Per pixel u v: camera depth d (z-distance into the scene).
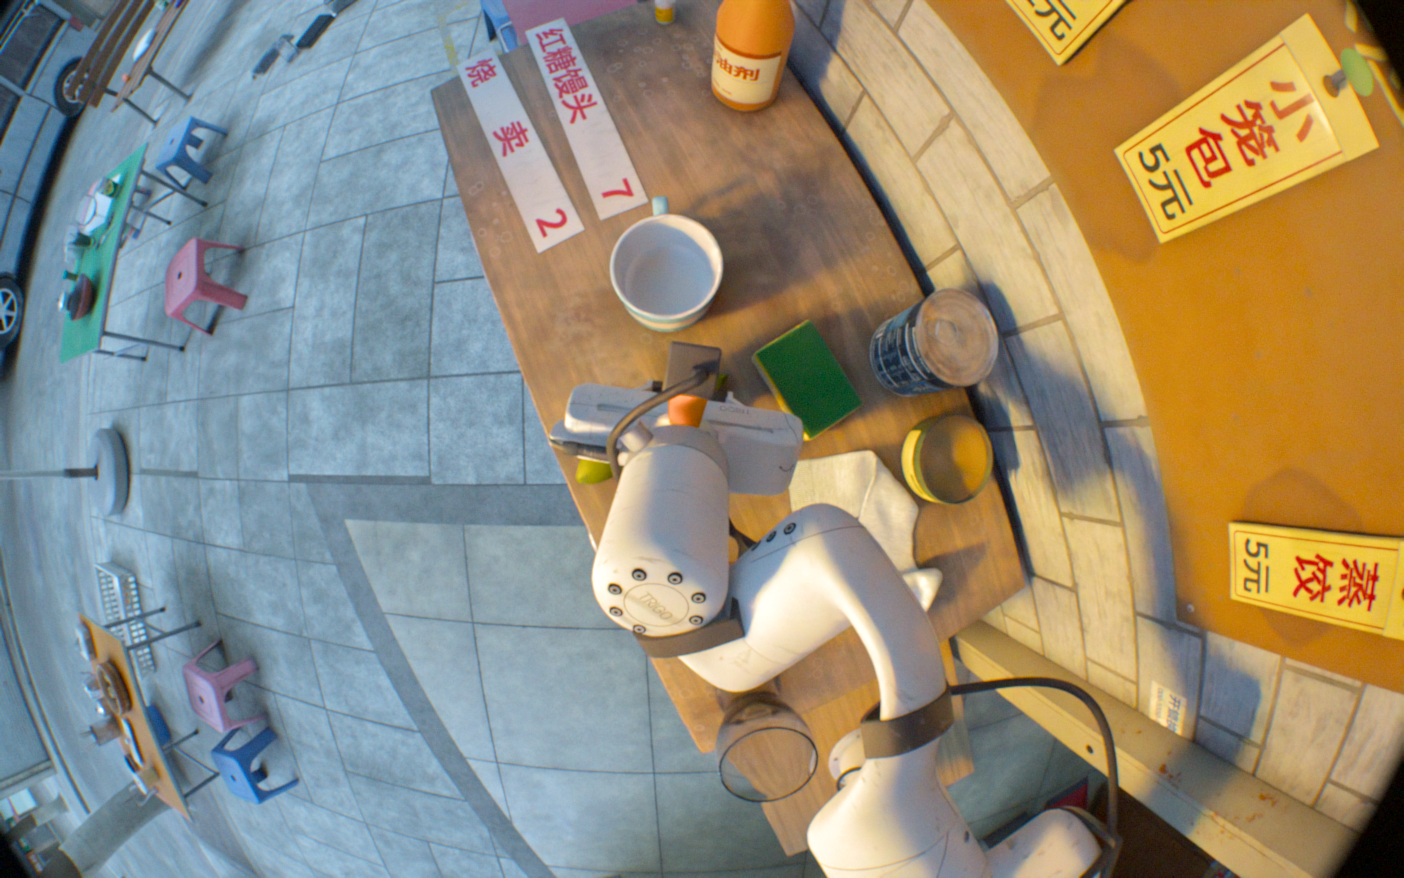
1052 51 0.190
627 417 0.316
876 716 0.230
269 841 1.226
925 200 0.448
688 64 0.513
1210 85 0.099
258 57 1.365
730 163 0.508
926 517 0.494
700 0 0.518
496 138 0.508
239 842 1.218
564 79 0.511
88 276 0.819
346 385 1.305
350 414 1.300
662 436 0.335
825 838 0.192
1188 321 0.194
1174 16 0.095
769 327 0.501
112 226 0.824
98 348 0.813
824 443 0.497
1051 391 0.381
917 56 0.334
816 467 0.493
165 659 1.261
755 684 0.281
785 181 0.507
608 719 1.268
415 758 1.259
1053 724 0.424
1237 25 0.059
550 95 0.512
